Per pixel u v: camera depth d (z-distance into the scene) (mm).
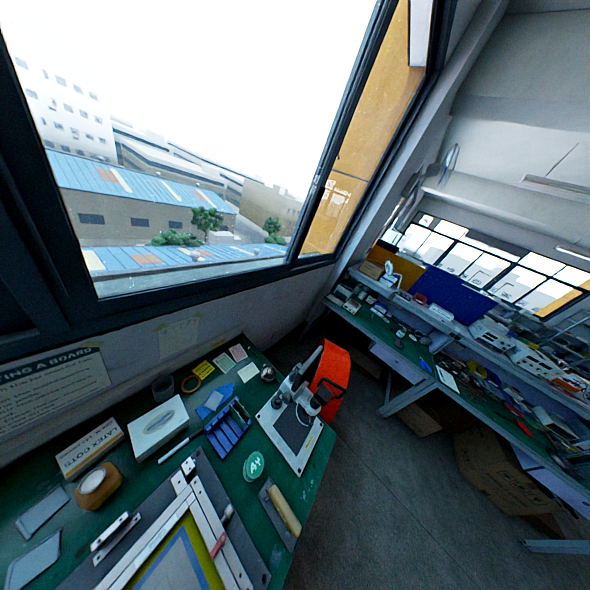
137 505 468
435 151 2681
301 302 1778
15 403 394
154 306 527
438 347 1637
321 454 714
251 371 899
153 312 534
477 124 2049
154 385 646
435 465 1556
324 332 2572
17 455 437
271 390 856
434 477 1470
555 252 4492
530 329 4933
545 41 1062
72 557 386
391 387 2107
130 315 484
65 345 404
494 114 1353
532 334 4794
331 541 987
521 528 1393
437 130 1557
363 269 1982
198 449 586
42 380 408
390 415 1813
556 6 1006
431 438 1766
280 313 1467
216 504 507
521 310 4982
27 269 298
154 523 418
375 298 2210
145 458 536
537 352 1373
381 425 1683
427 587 977
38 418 451
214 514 459
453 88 1205
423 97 1186
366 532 1065
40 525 399
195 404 698
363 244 2003
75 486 457
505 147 2207
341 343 2504
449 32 927
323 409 1083
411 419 1737
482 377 1622
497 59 1178
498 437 1514
